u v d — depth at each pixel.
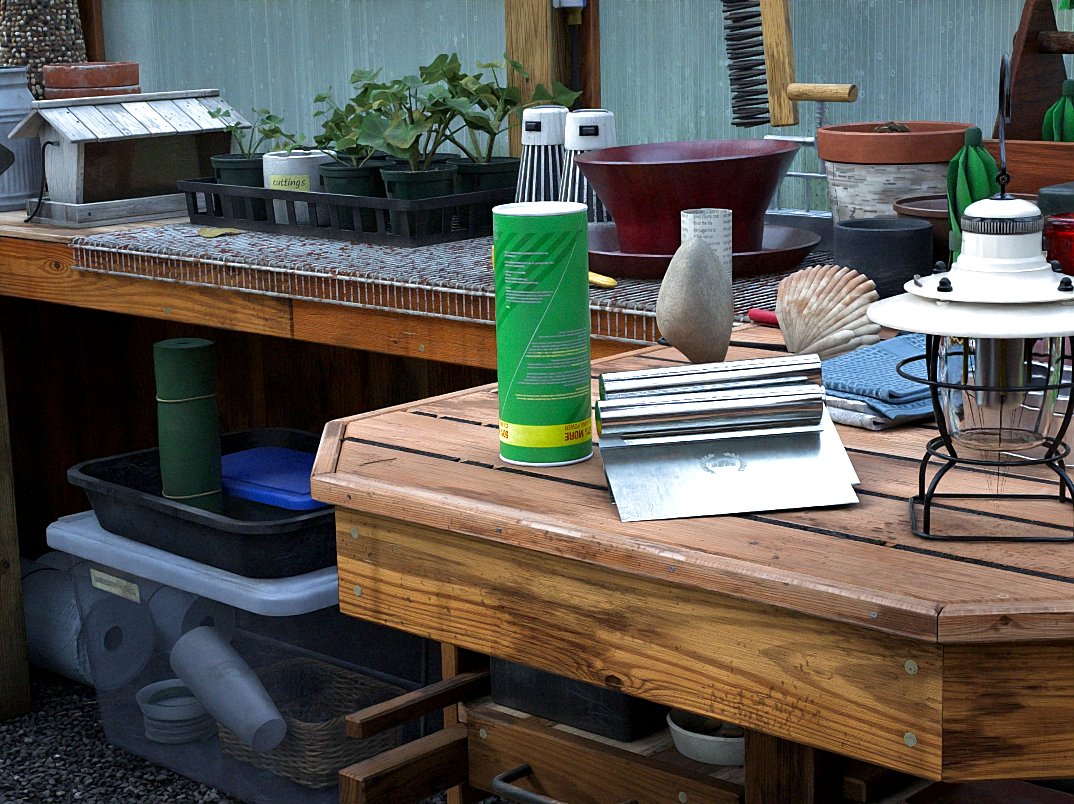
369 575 1.437
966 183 1.925
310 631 3.534
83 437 3.829
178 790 2.978
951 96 2.534
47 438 3.843
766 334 1.936
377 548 1.426
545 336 1.423
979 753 1.131
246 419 3.630
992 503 1.313
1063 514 1.282
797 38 2.675
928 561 1.190
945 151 2.242
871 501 1.326
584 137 2.558
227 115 2.923
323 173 2.785
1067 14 2.410
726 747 1.531
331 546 2.834
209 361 2.911
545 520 1.302
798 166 2.707
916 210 2.062
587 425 1.454
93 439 3.820
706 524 1.282
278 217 2.867
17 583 3.269
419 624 1.409
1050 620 1.100
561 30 2.890
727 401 1.375
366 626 3.430
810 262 2.439
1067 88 2.174
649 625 1.263
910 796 1.434
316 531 2.803
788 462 1.351
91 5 3.673
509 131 2.958
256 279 2.595
